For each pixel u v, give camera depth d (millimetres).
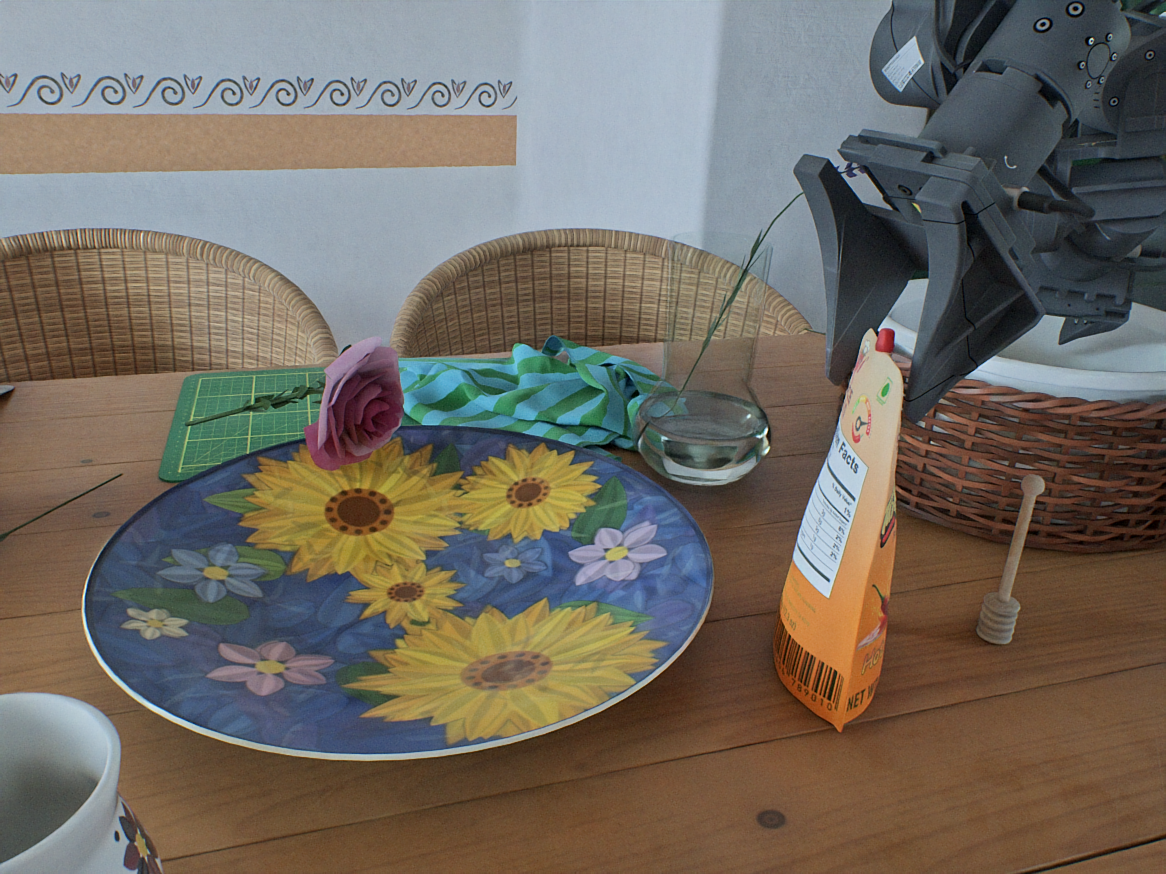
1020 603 620
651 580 564
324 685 481
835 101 1640
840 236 488
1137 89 576
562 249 1400
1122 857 430
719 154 1595
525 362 912
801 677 513
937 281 439
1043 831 442
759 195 1655
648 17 1693
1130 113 580
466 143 2264
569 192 2125
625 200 1867
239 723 427
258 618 540
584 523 638
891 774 472
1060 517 671
